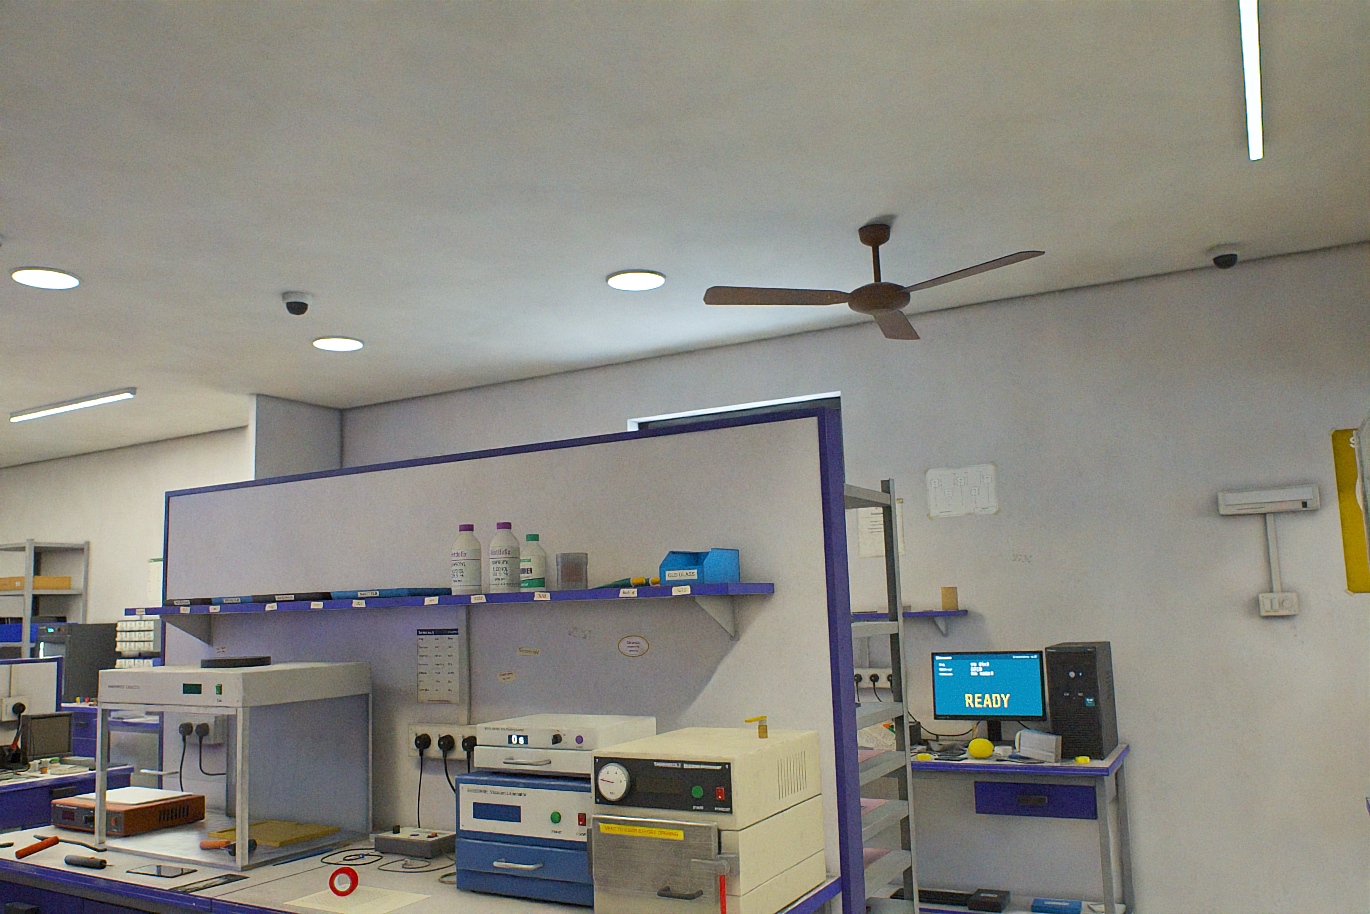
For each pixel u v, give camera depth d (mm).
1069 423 4323
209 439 6985
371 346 4925
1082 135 2898
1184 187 3295
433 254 3696
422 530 2792
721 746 1938
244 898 2098
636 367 5387
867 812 2474
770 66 2475
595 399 5490
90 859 2380
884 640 4605
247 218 3291
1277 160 3097
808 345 4934
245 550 3127
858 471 4748
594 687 2479
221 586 3164
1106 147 2981
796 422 2300
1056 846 4167
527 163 2971
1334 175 3220
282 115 2622
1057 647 3817
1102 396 4270
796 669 2239
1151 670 4070
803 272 4049
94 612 7418
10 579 7323
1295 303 3959
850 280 4169
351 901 2059
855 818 2188
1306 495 3820
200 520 3245
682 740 2045
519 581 2523
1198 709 3974
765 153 2960
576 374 5566
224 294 4051
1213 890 3878
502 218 3382
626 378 5410
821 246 3757
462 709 2647
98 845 2581
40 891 2467
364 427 6286
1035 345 4424
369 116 2649
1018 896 4165
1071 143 2949
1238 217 3576
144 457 7317
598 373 5498
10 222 3228
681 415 5310
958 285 4282
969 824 4342
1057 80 2580
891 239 3707
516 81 2503
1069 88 2623
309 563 2988
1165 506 4110
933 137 2888
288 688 2490
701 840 1792
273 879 2250
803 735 2063
